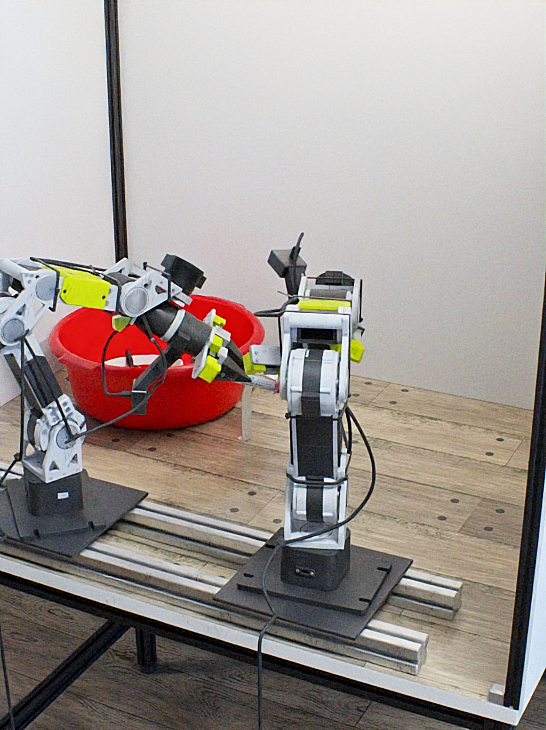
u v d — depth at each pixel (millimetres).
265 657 1658
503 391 2276
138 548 1829
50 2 2188
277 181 2331
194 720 2763
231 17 2248
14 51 2124
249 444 2141
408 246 2257
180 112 2371
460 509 1933
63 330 2283
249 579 1654
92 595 1741
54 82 2246
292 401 1470
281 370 1483
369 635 1561
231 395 2222
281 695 2847
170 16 2304
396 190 2227
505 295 2205
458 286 2240
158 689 2866
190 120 2368
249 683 2889
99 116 2398
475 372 2288
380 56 2147
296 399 1468
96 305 1745
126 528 1864
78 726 2738
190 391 2145
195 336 1851
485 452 2110
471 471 2048
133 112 2419
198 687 2874
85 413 2255
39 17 2168
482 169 2138
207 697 2840
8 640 3037
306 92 2236
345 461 1595
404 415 2245
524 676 1457
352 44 2162
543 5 1985
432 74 2116
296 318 1484
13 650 2999
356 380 2388
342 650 1585
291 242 2365
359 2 2127
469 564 1786
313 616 1590
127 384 2124
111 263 2536
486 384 2286
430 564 1787
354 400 2305
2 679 2891
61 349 2173
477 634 1627
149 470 2054
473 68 2079
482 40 2054
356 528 1882
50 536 1765
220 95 2318
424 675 1547
